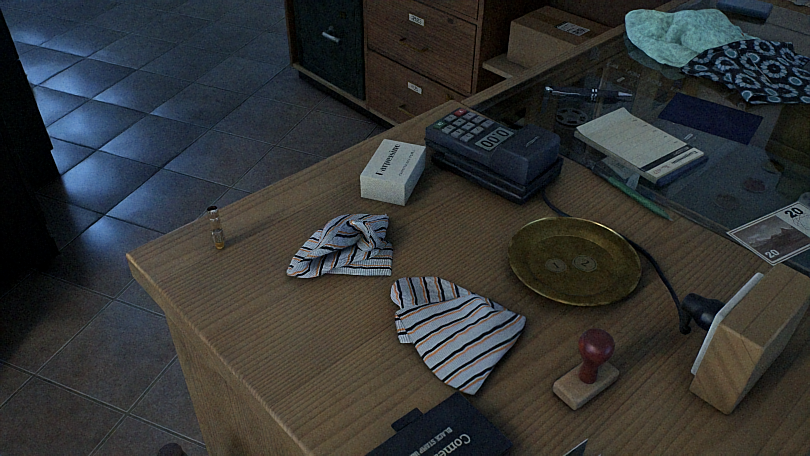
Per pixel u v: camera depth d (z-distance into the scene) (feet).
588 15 7.161
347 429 1.993
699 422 2.028
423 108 8.054
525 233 2.630
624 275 2.462
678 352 2.236
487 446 1.894
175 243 2.622
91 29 11.366
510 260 2.505
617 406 2.068
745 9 4.434
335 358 2.197
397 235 2.677
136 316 6.386
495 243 2.648
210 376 2.664
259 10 12.090
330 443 1.956
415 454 1.872
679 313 2.299
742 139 3.262
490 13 6.807
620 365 2.191
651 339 2.278
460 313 2.273
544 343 2.258
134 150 8.561
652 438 1.984
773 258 2.601
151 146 8.637
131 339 6.168
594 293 2.418
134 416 5.544
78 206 7.674
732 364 1.944
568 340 2.270
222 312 2.346
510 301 2.406
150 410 5.584
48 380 5.810
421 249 2.615
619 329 2.311
